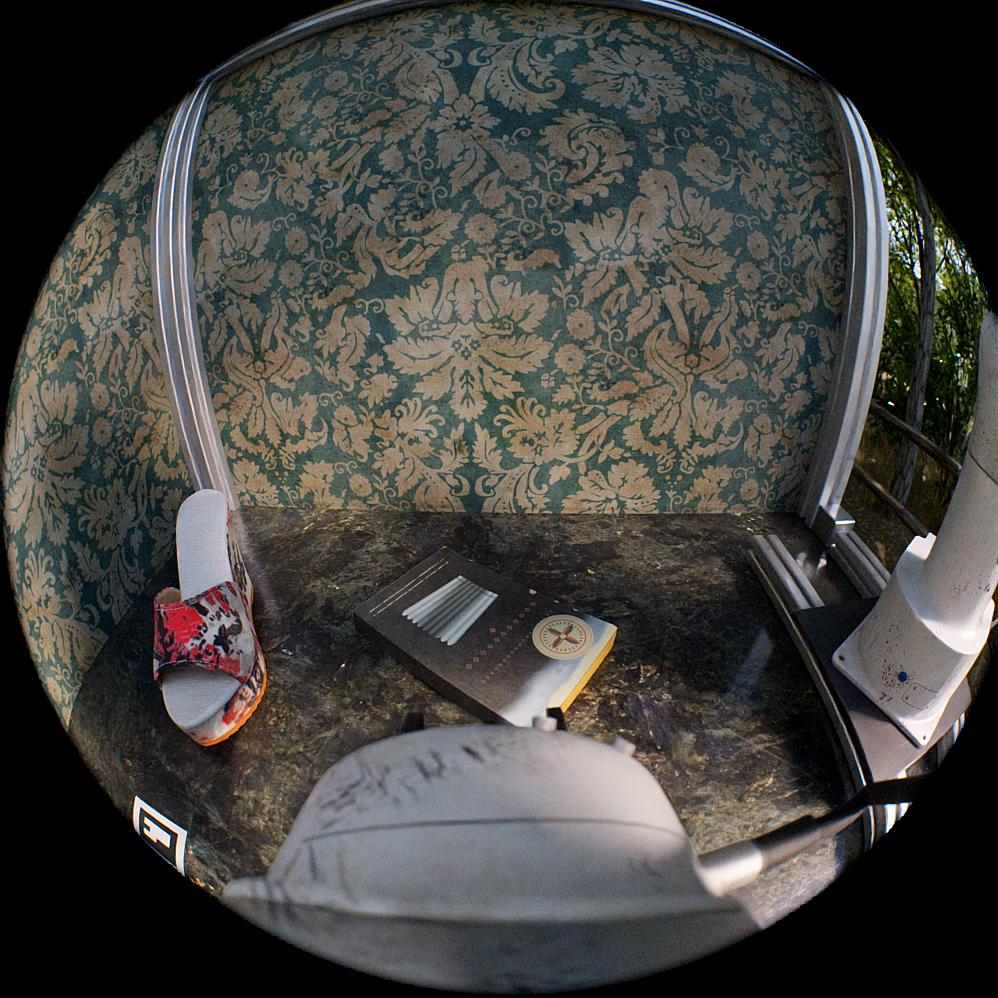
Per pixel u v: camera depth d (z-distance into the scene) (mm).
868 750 163
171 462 398
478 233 348
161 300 330
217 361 405
